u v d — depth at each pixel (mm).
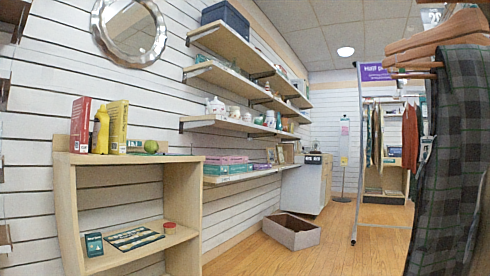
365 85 3628
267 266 1452
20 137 566
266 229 2121
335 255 1552
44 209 633
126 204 979
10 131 532
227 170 1212
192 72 1262
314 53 3384
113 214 903
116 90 920
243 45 1426
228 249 1731
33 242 573
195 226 1018
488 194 106
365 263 1348
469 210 216
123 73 946
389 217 2361
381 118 1618
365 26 2316
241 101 1897
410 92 3207
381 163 1640
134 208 1006
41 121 636
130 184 1005
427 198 276
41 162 637
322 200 2878
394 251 1446
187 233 965
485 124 206
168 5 1148
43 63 621
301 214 2789
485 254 97
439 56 271
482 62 205
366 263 1346
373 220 2326
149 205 1087
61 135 696
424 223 274
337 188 3872
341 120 3548
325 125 4074
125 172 970
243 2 1967
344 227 2192
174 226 938
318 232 1794
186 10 1281
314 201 2528
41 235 607
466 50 223
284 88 2447
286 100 2519
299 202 2635
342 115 3888
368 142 1688
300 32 2765
